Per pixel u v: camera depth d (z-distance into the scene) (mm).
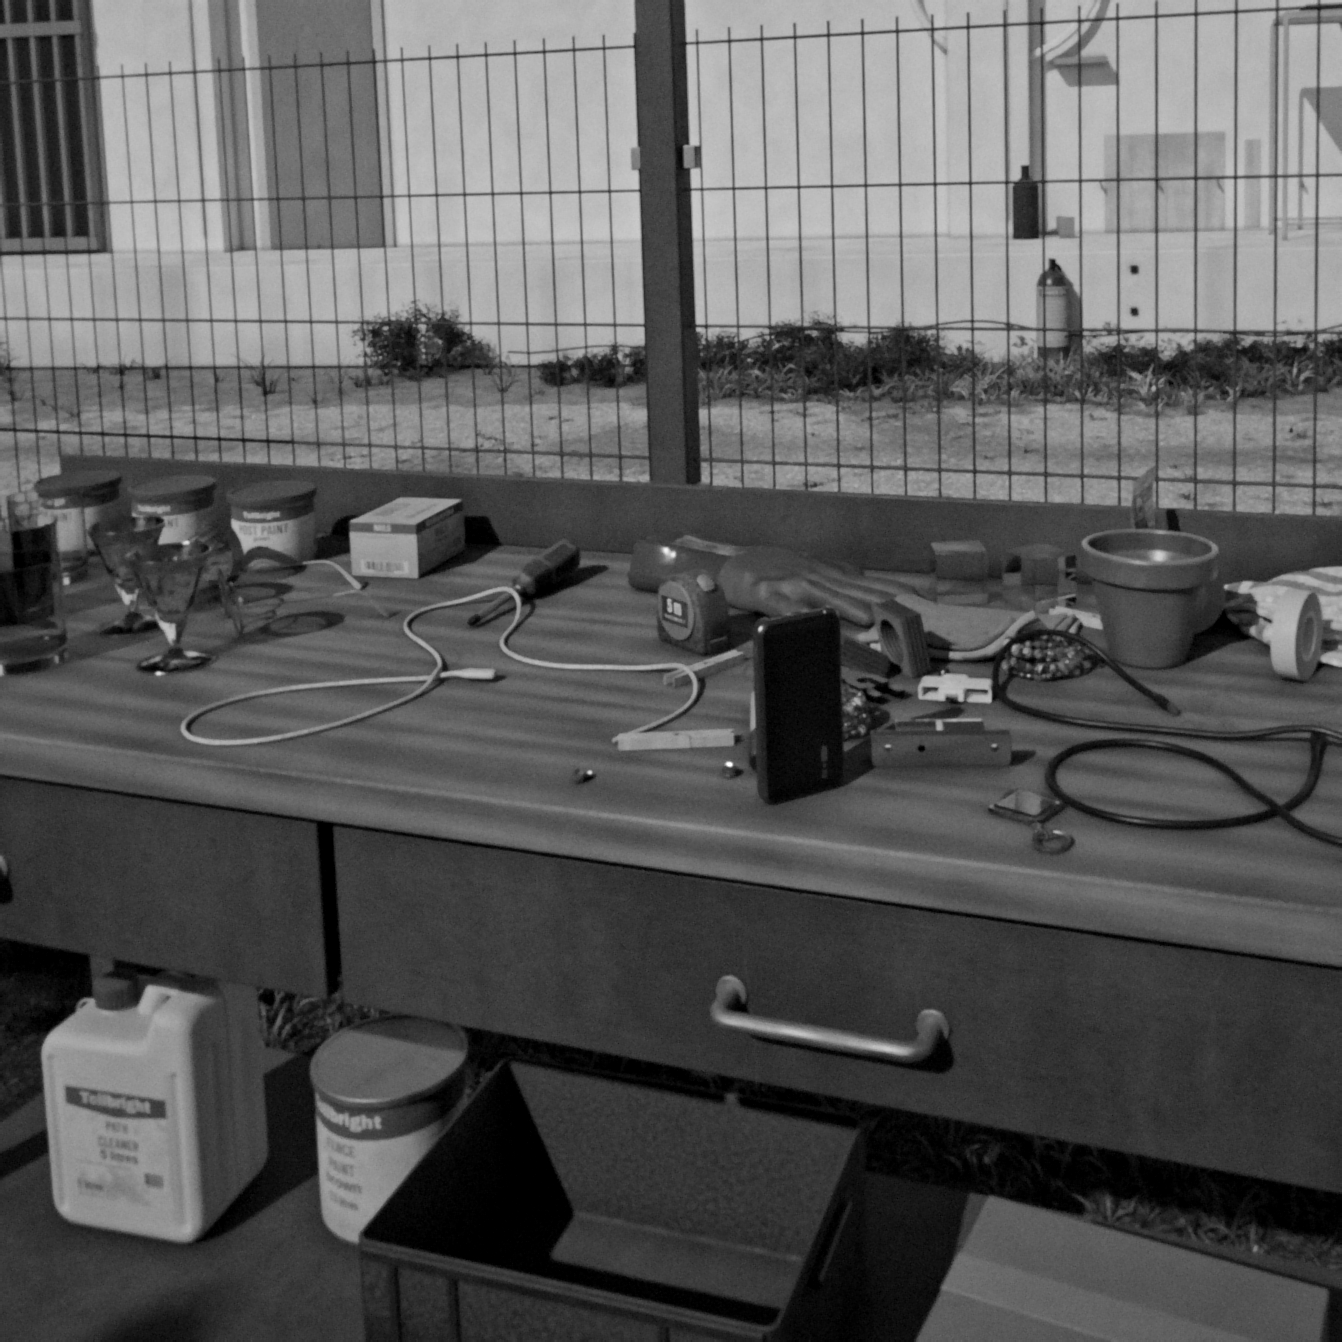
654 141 2290
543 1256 1622
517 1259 1619
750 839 1035
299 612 1578
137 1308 1573
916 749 1124
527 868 1115
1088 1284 1343
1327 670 1313
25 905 1291
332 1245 1656
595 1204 1676
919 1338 1288
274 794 1169
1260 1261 1590
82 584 1711
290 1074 1970
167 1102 1641
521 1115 1693
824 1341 1428
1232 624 1445
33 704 1328
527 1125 1692
